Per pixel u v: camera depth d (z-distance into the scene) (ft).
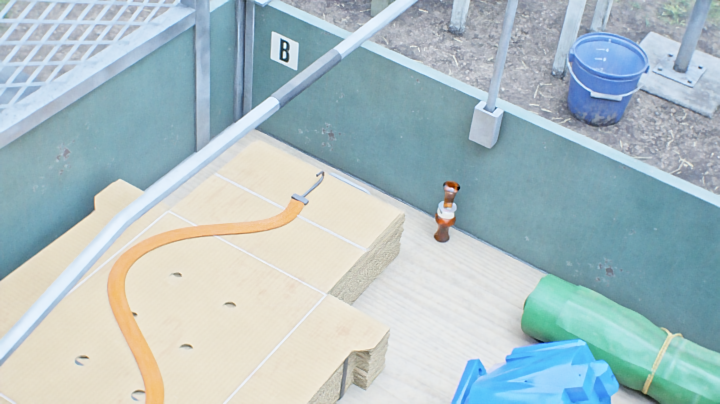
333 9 11.911
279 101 3.837
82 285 5.663
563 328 5.878
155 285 5.716
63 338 5.385
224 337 5.496
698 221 5.771
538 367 5.204
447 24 11.910
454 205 6.575
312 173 6.517
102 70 5.864
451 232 6.775
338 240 6.105
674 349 5.756
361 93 6.642
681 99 11.192
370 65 6.479
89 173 6.202
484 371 5.630
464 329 6.177
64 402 5.100
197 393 5.216
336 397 5.673
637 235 6.046
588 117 10.708
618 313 5.866
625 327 5.806
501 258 6.644
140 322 5.512
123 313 5.530
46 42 5.468
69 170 6.027
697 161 10.505
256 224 6.119
